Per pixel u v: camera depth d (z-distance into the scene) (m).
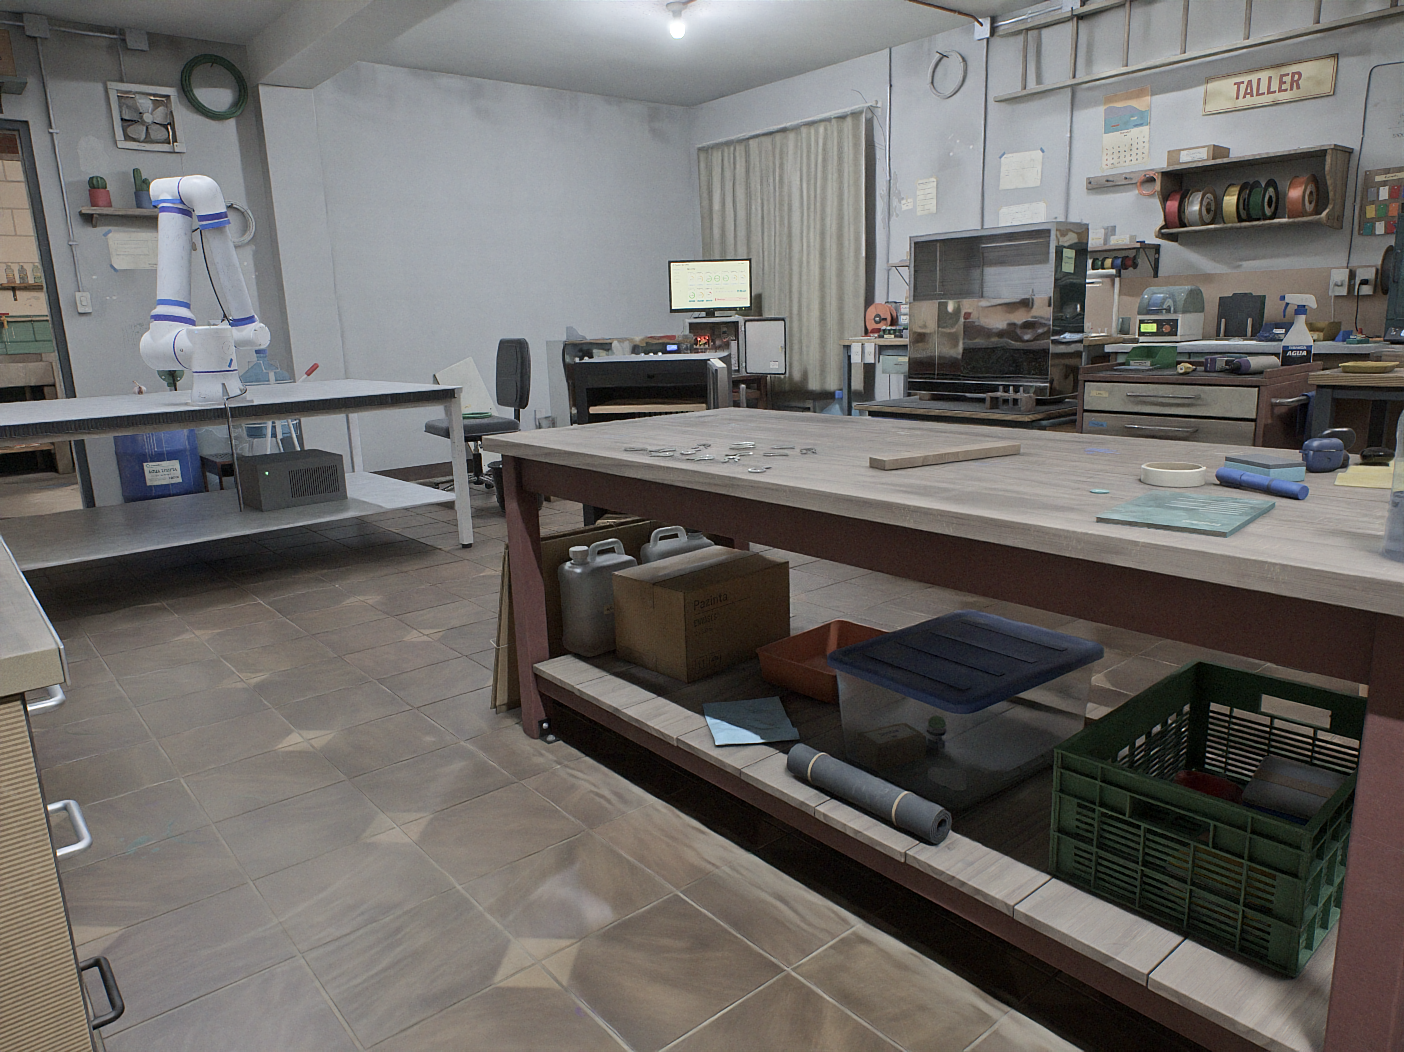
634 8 4.987
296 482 4.311
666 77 6.450
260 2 4.698
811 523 1.534
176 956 1.605
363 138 5.881
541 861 1.849
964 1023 1.394
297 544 4.646
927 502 1.317
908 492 1.389
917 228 5.976
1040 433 1.977
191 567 4.263
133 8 4.721
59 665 0.709
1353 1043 1.014
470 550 4.400
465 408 6.512
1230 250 4.621
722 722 1.939
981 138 5.515
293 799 2.127
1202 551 1.020
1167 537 1.078
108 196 5.008
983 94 5.460
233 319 3.895
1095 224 5.107
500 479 5.145
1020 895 1.360
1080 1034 1.366
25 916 0.724
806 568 3.892
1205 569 1.021
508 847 1.903
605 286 7.156
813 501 1.455
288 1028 1.431
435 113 6.144
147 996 1.511
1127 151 4.914
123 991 1.524
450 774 2.220
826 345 6.618
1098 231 4.906
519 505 2.257
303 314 5.683
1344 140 4.196
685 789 2.116
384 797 2.122
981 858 1.454
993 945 1.565
